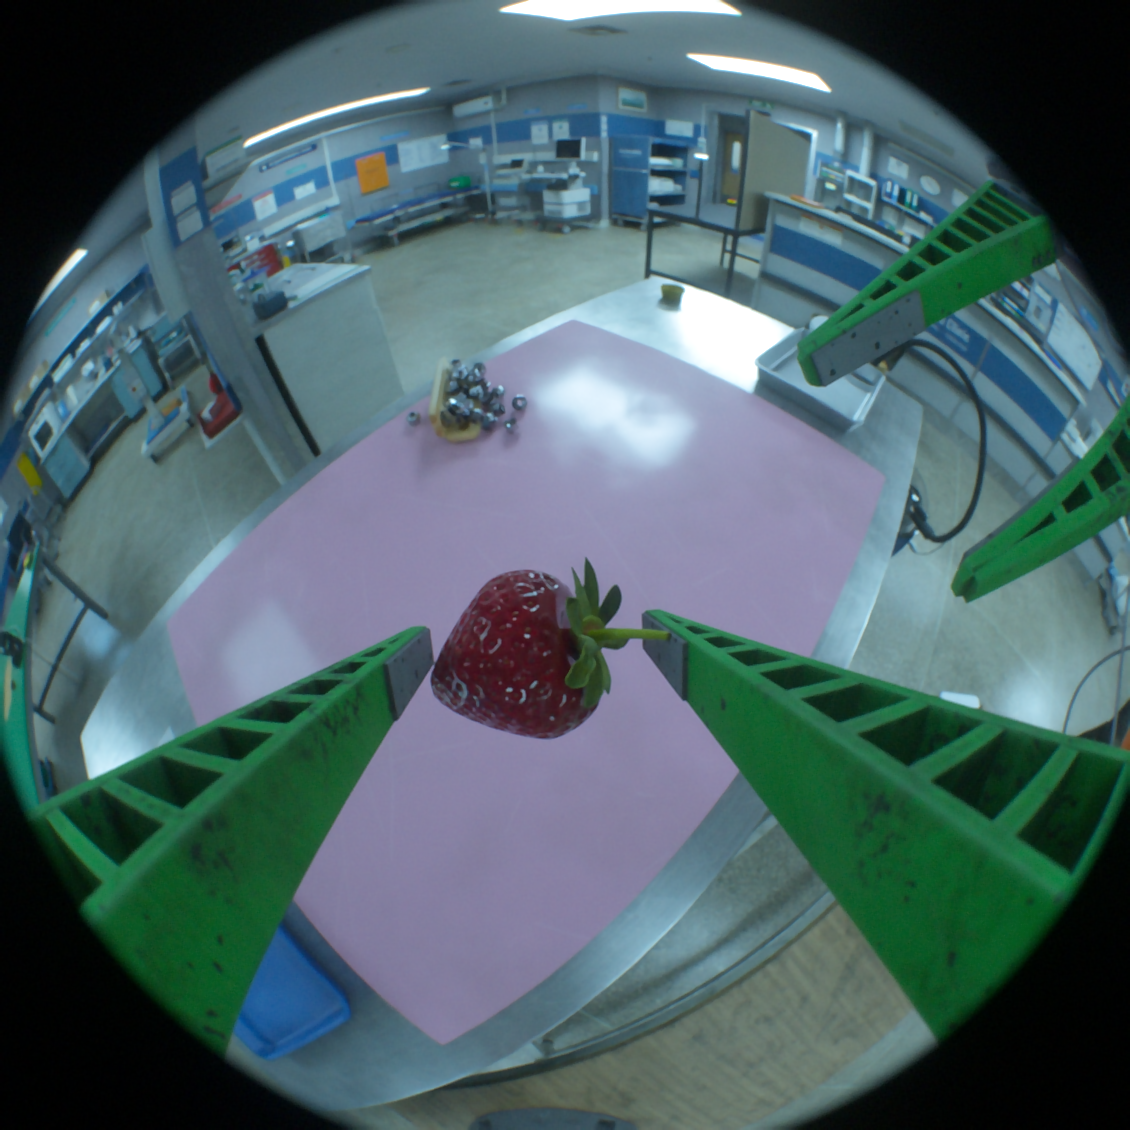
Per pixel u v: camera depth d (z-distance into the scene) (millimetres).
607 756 375
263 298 1050
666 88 2574
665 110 2955
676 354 733
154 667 413
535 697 76
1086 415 1584
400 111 2886
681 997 680
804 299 2180
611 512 524
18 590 614
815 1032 213
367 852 320
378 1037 192
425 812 346
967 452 1933
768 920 865
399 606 463
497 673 76
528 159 3787
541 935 283
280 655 430
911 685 1218
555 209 3820
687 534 504
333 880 299
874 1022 185
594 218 4199
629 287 929
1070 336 1225
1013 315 1101
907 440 624
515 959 269
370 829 333
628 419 619
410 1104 148
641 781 362
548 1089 205
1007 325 1063
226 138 909
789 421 625
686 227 4454
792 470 563
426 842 330
